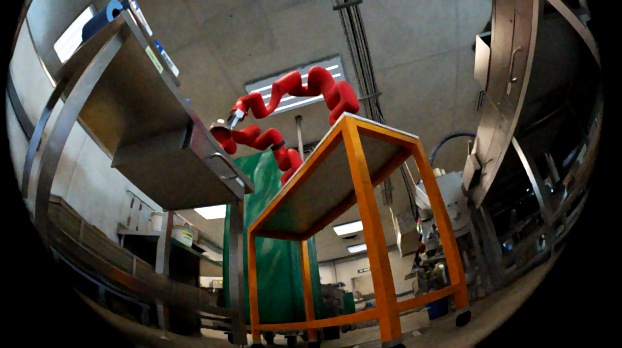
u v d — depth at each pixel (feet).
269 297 4.910
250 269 4.303
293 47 10.620
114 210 5.715
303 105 12.216
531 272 1.883
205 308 1.881
